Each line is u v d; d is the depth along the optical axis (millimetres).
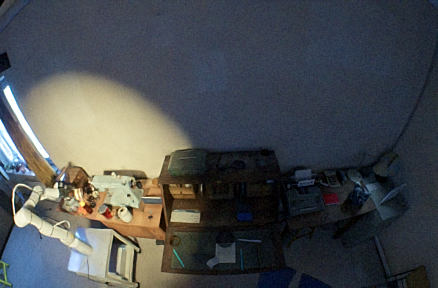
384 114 1002
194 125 1087
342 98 942
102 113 984
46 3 403
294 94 943
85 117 991
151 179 1424
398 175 1180
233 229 1078
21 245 1208
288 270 1381
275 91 934
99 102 926
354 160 1366
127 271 1219
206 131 1121
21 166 1366
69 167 1286
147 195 1296
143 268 1430
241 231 1063
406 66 699
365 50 702
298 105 993
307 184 1227
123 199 1231
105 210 1055
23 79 675
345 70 811
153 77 857
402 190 1104
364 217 1221
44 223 603
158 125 1077
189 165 1038
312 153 1281
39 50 587
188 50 771
